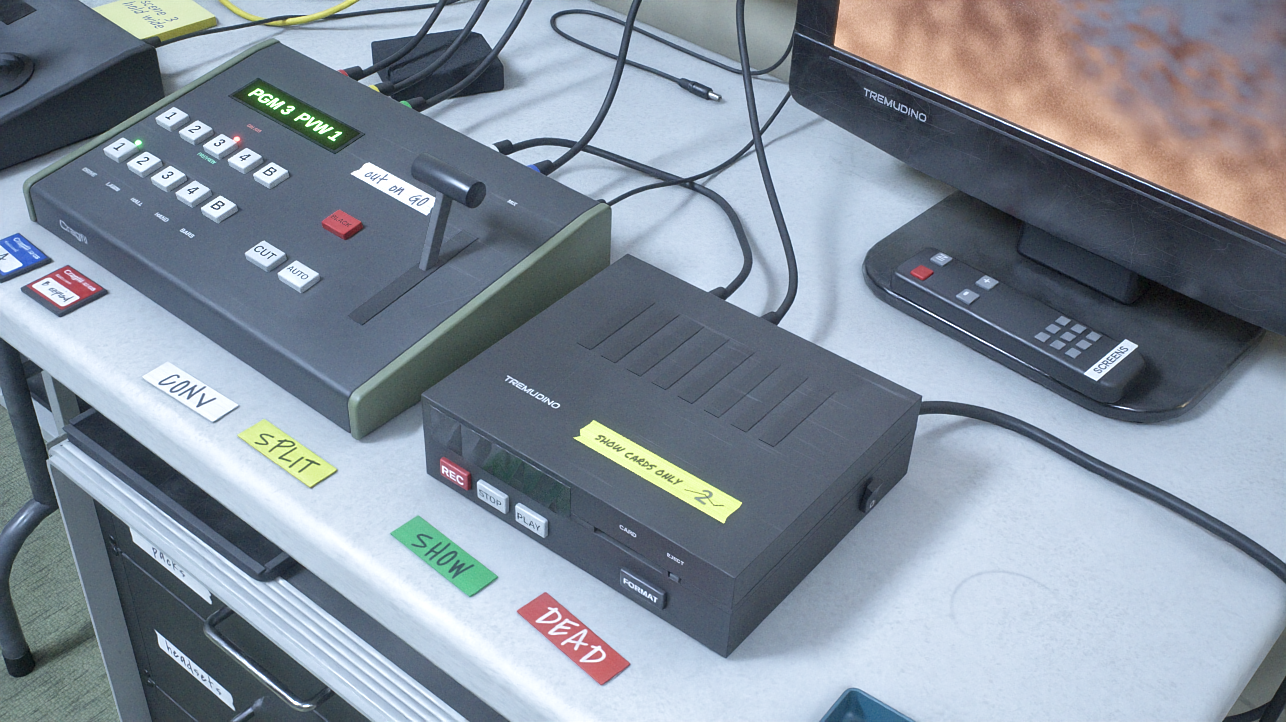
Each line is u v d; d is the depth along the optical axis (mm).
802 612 779
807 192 1102
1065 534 833
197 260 942
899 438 823
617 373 829
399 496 834
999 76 931
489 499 810
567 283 961
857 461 783
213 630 1150
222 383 904
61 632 1694
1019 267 1012
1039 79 912
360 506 827
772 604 770
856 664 753
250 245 950
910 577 802
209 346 931
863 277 1020
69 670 1652
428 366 884
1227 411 923
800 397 820
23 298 962
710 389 822
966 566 810
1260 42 806
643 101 1200
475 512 827
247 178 999
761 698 734
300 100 1059
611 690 734
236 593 1104
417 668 1059
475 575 787
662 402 811
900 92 986
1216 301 891
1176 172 875
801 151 1149
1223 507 855
